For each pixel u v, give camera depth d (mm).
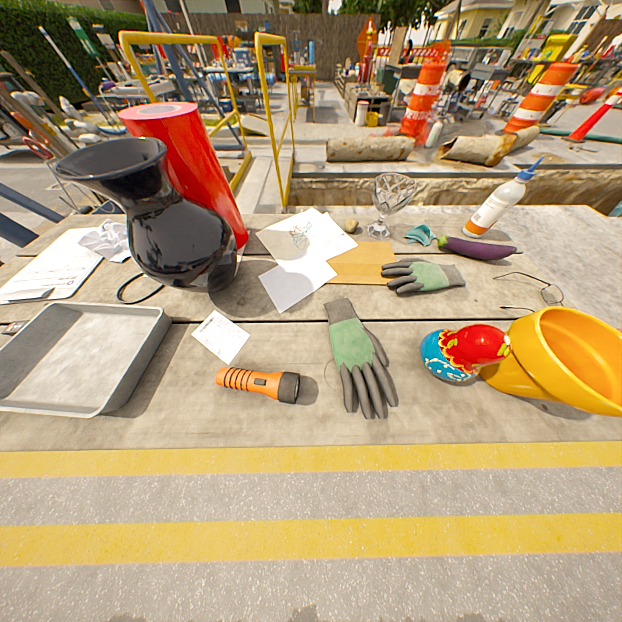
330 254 461
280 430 257
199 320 360
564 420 265
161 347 326
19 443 247
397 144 2712
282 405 274
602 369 217
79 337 332
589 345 228
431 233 505
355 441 250
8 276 423
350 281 411
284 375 260
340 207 2105
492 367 271
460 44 6951
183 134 272
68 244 483
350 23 7533
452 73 4123
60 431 255
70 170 188
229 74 6154
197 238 259
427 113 3243
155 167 196
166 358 314
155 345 316
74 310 356
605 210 3602
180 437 252
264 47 8022
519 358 223
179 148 279
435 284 380
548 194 3304
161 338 328
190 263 260
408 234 510
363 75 4772
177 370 303
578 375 233
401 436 253
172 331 344
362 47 7693
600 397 169
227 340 332
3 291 391
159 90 1188
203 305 379
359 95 3990
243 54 4169
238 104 4824
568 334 240
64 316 349
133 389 283
